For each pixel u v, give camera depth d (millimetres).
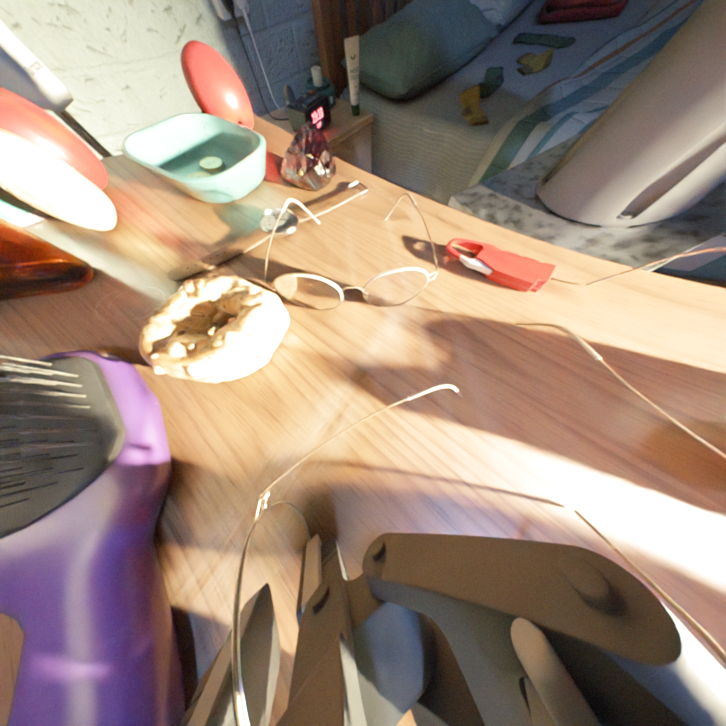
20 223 184
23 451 93
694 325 134
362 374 126
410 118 862
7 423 98
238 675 53
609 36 978
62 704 70
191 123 221
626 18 1019
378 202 205
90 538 83
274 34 828
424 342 134
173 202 206
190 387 125
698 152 293
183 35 704
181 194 212
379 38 850
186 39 710
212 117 220
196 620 85
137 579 83
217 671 56
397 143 932
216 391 123
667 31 834
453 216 191
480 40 936
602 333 134
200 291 122
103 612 76
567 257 163
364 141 931
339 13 897
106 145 699
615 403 115
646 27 857
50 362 110
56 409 99
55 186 156
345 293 155
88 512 86
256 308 116
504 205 388
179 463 107
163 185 217
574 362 126
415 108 883
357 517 95
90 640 74
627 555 90
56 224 189
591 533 93
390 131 922
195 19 708
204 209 202
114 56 652
